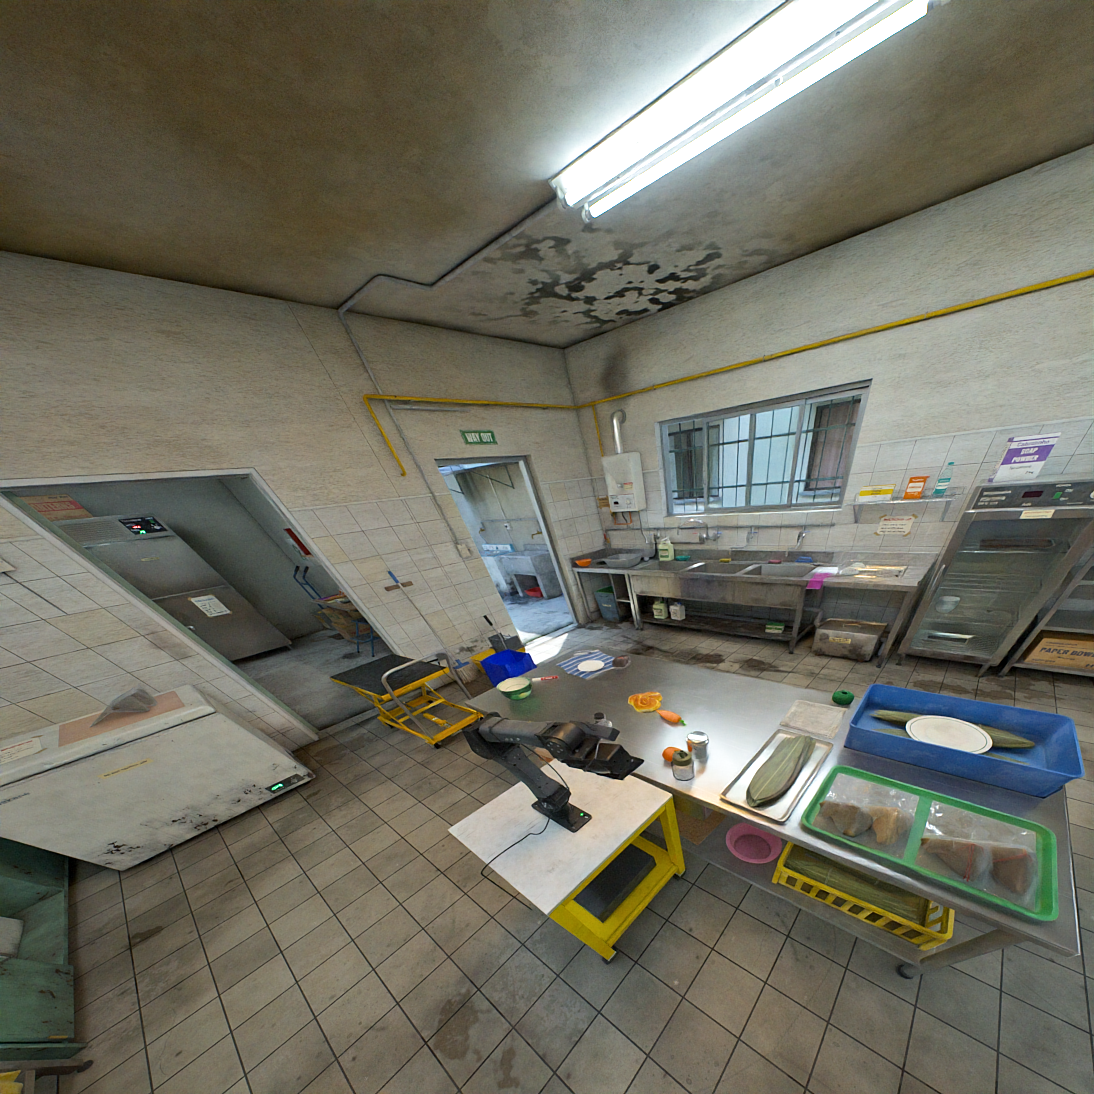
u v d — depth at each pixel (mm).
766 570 3297
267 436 2065
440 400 2549
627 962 1332
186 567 3824
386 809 2121
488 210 1476
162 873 1885
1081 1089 973
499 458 3116
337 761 2574
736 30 960
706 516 3427
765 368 2492
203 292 1747
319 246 1568
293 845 1959
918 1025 1112
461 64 966
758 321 2354
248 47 881
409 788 2257
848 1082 1025
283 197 1307
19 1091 980
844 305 2122
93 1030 1314
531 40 931
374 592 2744
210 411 1891
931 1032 1096
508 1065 1125
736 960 1304
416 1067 1142
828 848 877
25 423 1554
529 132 1172
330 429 2241
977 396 2093
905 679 2760
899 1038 1091
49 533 1718
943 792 984
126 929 1637
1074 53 1120
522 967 1352
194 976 1438
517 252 1758
